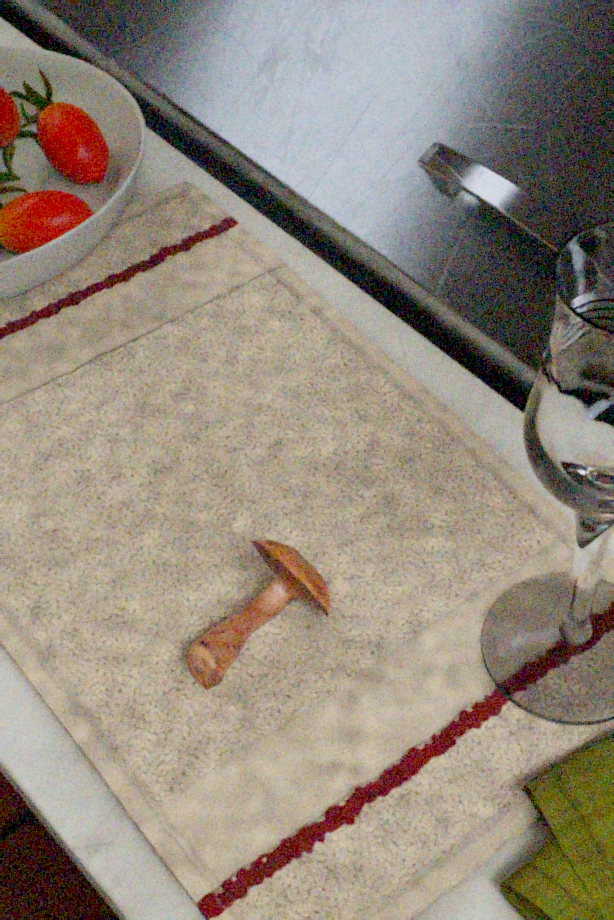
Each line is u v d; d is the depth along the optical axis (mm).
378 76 690
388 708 501
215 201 699
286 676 509
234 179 714
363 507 563
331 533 554
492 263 627
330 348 624
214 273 656
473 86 670
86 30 768
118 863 462
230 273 656
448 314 628
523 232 629
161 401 599
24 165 706
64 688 503
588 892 442
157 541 549
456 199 647
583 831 455
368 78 692
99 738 489
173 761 484
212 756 486
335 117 688
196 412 596
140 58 746
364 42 702
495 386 628
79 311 636
